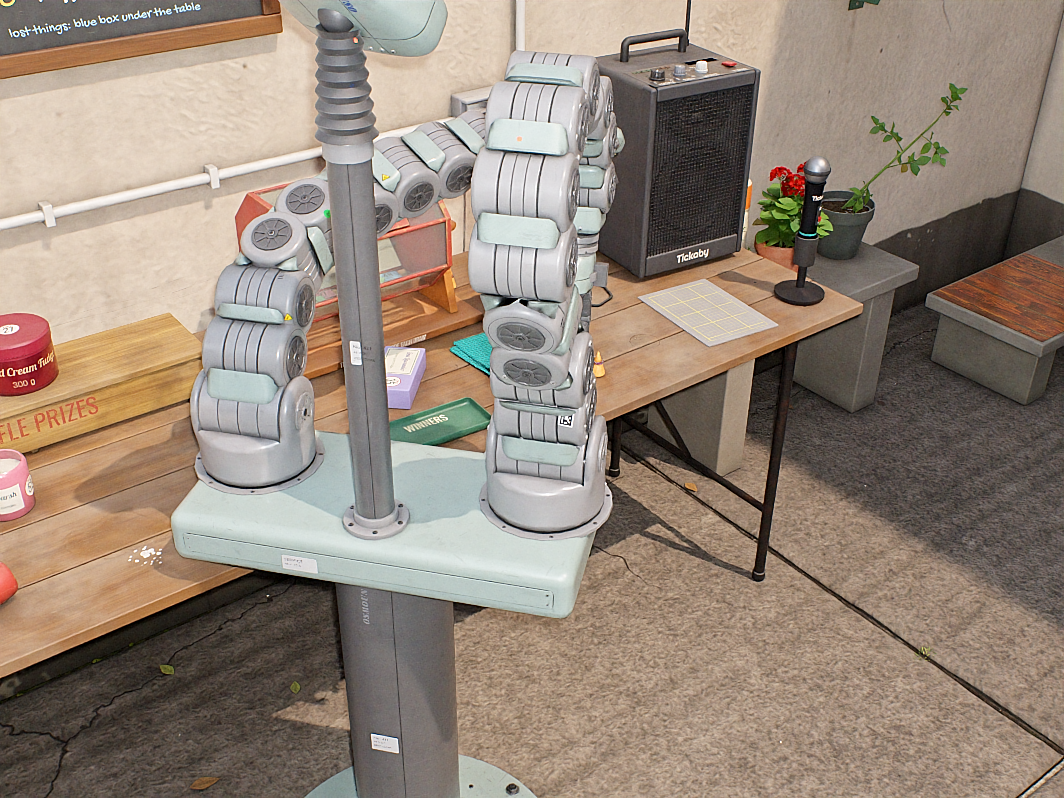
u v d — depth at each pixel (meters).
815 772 2.323
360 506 1.557
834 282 3.164
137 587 1.655
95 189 2.117
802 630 2.668
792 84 3.166
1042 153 4.050
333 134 1.277
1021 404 3.502
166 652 2.581
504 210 1.225
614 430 3.084
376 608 1.633
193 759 2.332
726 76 2.347
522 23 2.503
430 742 1.796
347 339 1.421
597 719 2.433
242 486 1.644
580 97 1.229
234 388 1.609
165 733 2.386
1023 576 2.836
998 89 3.799
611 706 2.463
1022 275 3.694
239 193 2.296
